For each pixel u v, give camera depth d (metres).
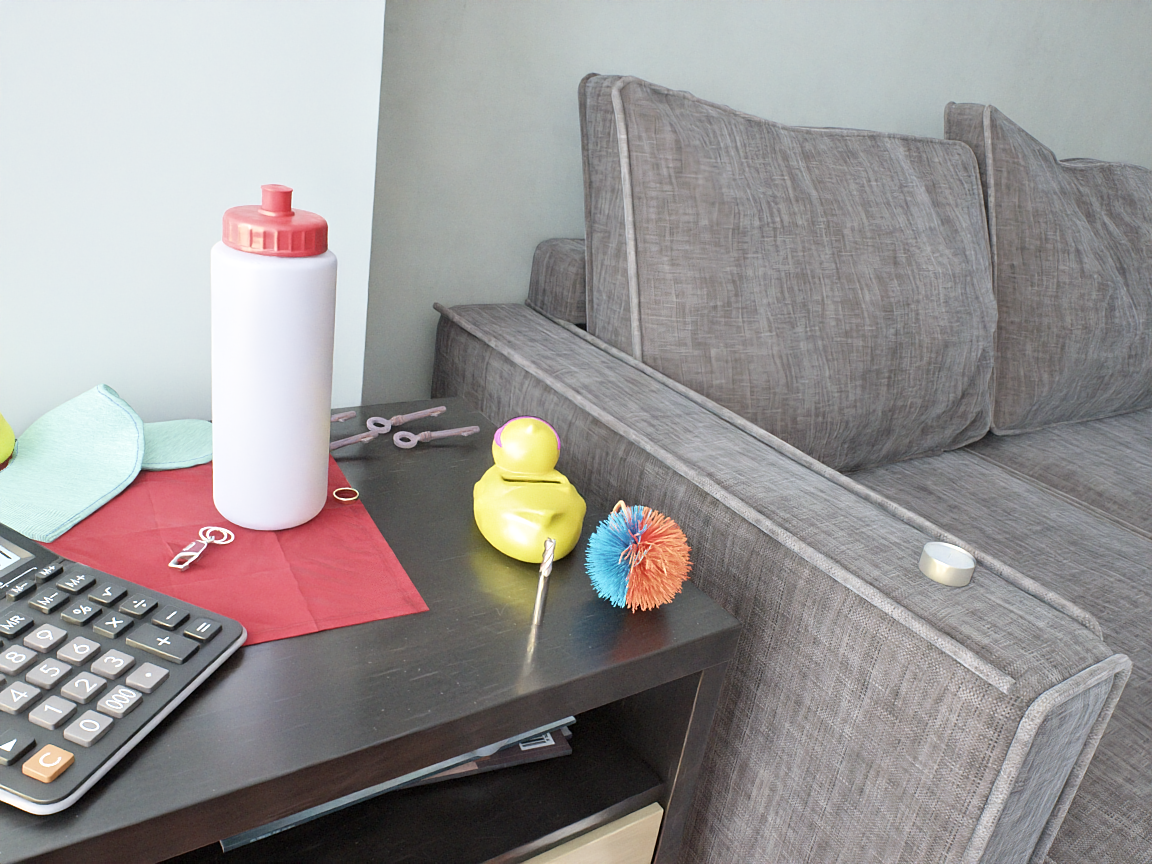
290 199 0.588
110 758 0.432
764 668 0.738
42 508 0.628
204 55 0.723
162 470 0.713
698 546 0.791
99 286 0.748
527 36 1.141
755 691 0.750
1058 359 1.546
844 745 0.674
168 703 0.469
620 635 0.600
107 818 0.410
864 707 0.655
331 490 0.725
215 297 0.588
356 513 0.696
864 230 1.247
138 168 0.729
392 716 0.498
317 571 0.615
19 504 0.629
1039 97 1.819
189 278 0.786
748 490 0.772
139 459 0.691
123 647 0.497
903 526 0.751
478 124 1.151
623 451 0.868
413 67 1.075
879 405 1.254
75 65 0.677
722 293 1.093
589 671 0.560
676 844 0.715
